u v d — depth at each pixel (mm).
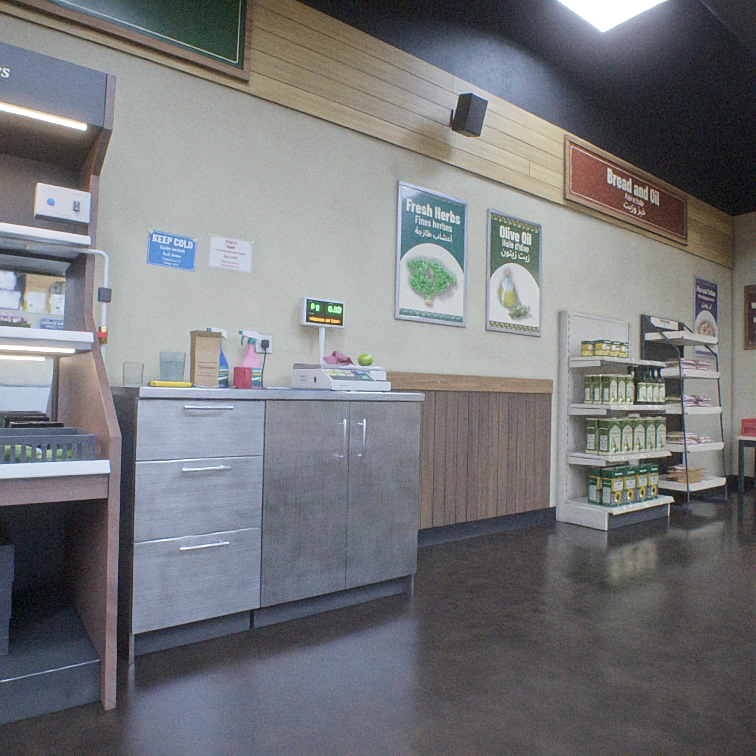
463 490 3522
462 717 1549
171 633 1921
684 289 5342
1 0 2067
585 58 4404
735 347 5967
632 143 4808
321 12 2943
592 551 3268
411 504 2480
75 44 2238
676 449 4561
